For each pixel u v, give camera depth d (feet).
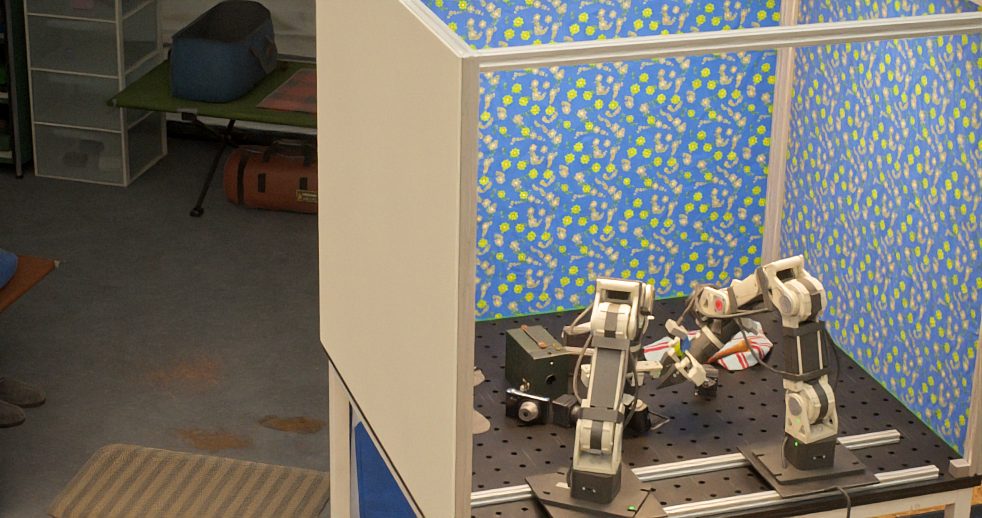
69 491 18.183
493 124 14.189
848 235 14.141
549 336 13.672
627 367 12.040
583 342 14.199
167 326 21.525
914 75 13.032
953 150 12.669
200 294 22.314
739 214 15.114
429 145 11.204
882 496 12.535
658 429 13.237
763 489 12.522
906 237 13.359
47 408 19.720
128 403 19.854
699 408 13.526
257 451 18.995
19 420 19.340
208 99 24.040
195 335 21.332
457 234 10.903
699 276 15.209
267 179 24.394
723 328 13.034
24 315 21.707
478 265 14.575
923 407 13.375
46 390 20.079
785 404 13.602
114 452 18.872
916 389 13.441
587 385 12.972
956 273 12.792
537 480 12.402
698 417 13.404
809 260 14.763
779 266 12.401
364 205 12.754
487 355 14.219
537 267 14.736
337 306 13.768
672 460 12.849
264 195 24.472
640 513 12.053
